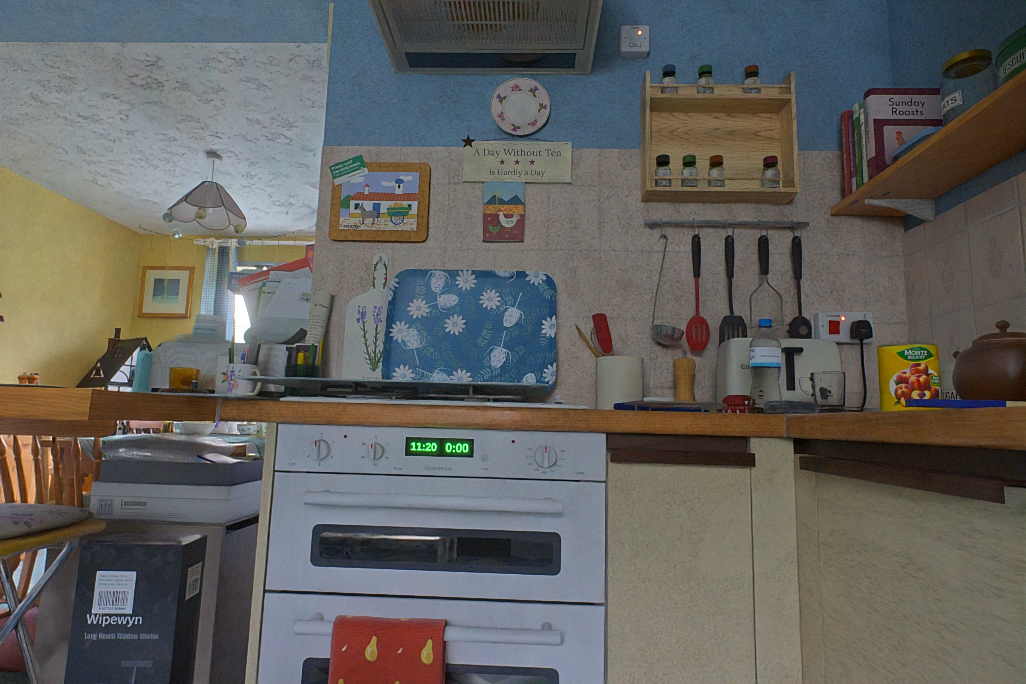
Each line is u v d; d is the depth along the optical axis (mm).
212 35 2233
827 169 1687
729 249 1598
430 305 1655
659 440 1041
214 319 1681
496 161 1713
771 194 1613
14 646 2145
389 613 999
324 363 1660
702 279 1655
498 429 1037
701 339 1561
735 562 991
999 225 1305
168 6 2081
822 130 1712
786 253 1657
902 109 1487
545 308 1642
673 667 971
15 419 1983
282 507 1030
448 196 1716
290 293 1942
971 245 1387
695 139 1708
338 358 1661
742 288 1648
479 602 997
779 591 982
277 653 996
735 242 1667
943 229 1484
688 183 1628
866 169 1508
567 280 1669
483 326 1632
